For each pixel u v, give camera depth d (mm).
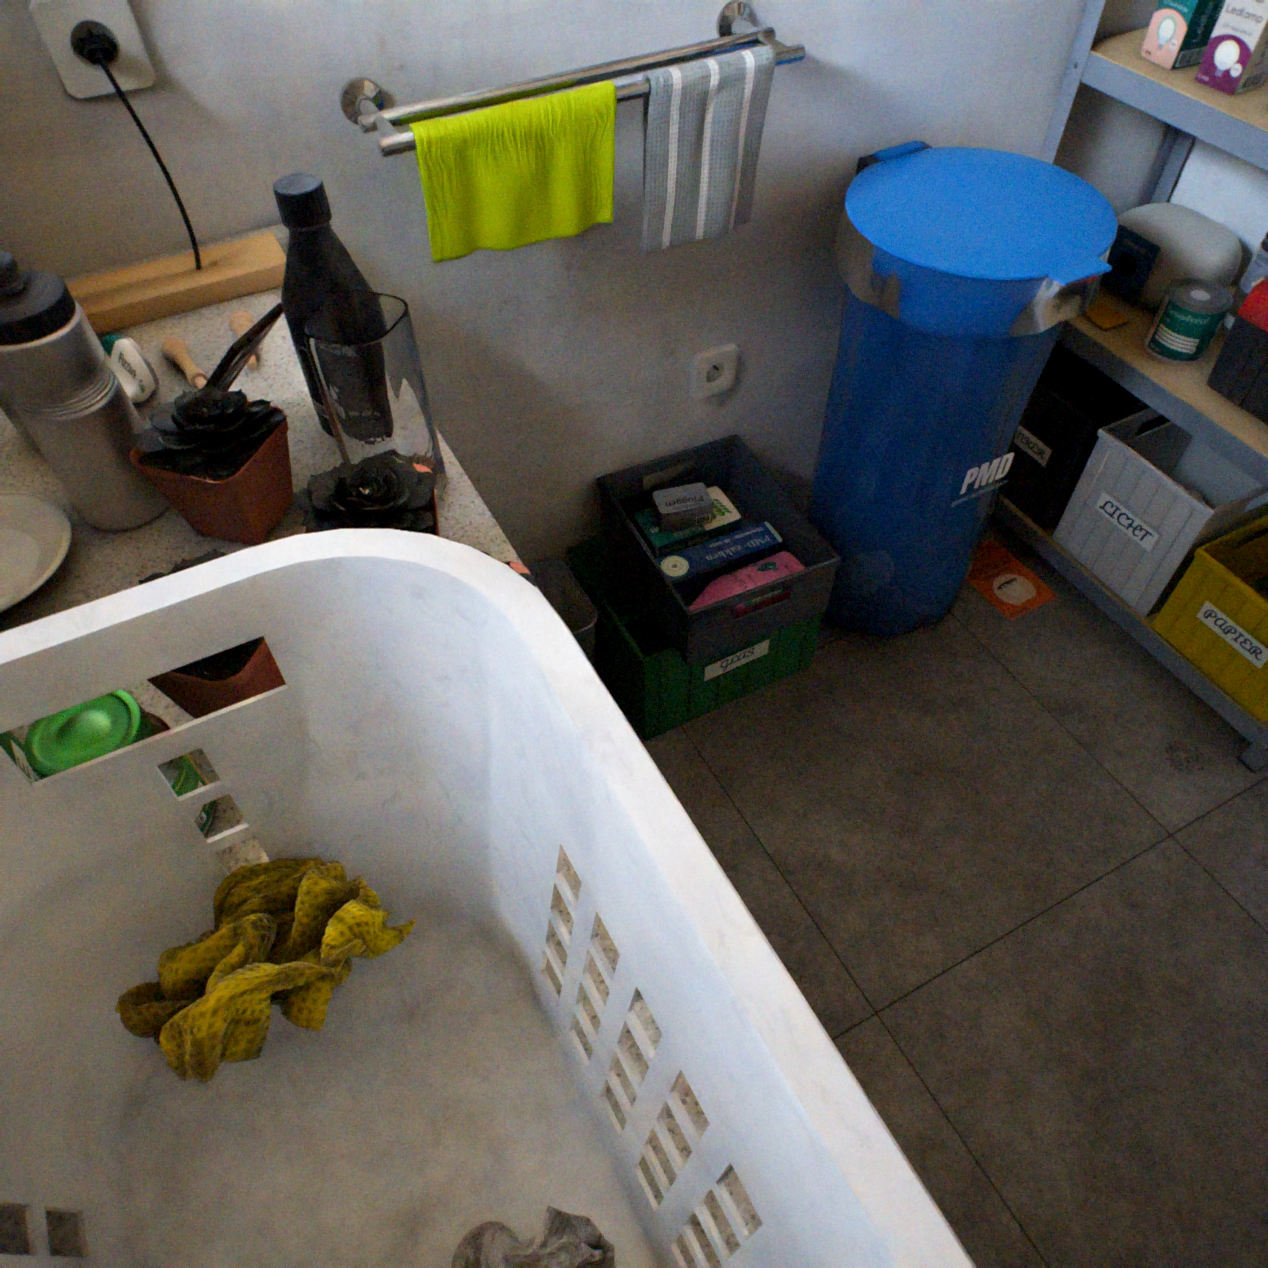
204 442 695
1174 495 1581
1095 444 1734
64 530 726
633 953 352
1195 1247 1200
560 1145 469
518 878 475
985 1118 1296
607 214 1105
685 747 1679
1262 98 1297
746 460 1632
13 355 625
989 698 1740
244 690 577
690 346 1492
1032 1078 1328
